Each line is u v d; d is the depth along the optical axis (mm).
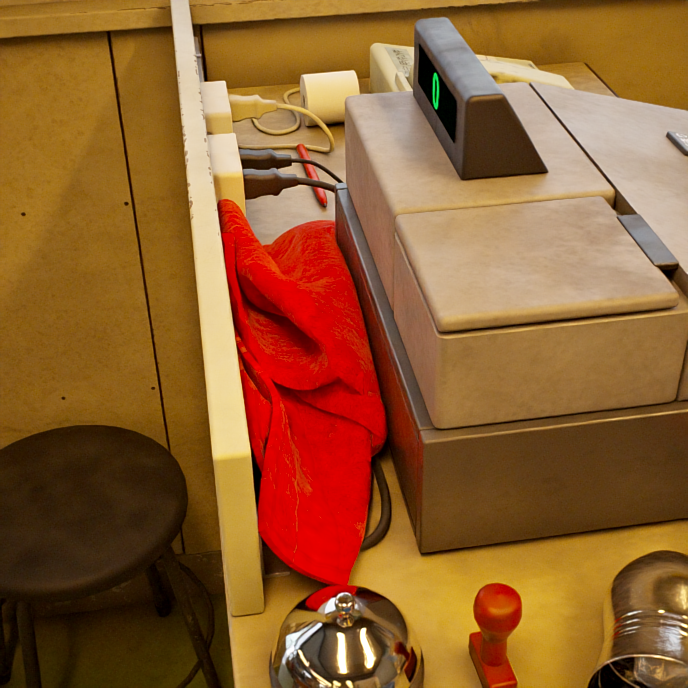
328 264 805
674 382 616
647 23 1356
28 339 1472
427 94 764
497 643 560
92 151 1332
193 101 938
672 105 1429
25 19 1210
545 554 660
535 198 676
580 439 620
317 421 741
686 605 544
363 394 706
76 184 1354
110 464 1424
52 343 1481
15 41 1240
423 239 633
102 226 1393
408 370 658
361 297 782
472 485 627
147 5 1233
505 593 550
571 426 613
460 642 606
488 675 567
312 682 545
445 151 730
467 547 666
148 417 1581
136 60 1274
